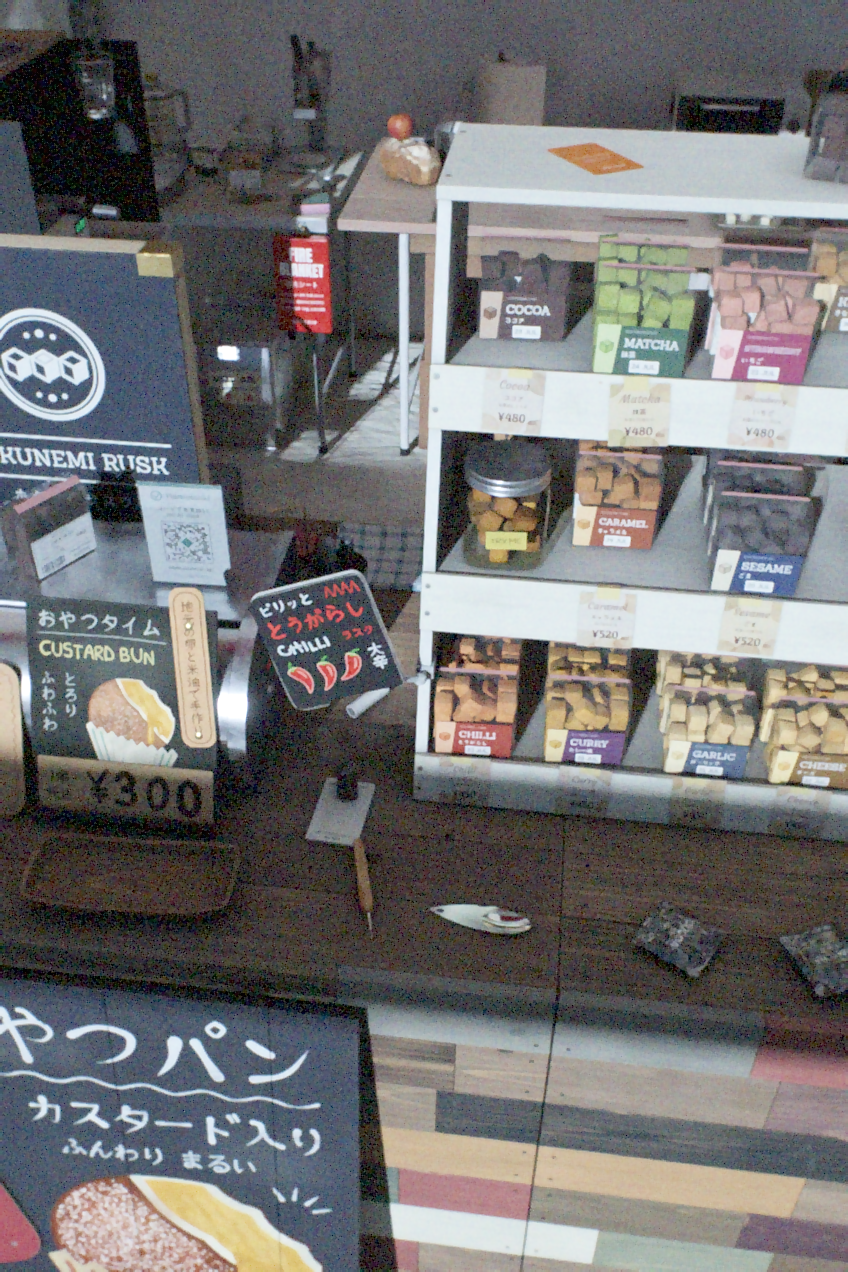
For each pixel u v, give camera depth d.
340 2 3.361
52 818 1.245
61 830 1.239
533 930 1.141
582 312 1.191
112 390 1.297
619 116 3.464
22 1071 1.198
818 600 1.142
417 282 3.874
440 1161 1.286
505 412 1.087
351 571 1.105
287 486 3.244
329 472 3.305
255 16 3.423
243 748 1.195
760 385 1.048
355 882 1.186
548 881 1.188
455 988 1.088
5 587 1.261
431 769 1.255
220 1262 1.314
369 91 3.509
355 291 3.913
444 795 1.265
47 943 1.126
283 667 1.172
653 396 1.064
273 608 1.132
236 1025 1.126
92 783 1.225
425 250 2.973
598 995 1.083
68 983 1.133
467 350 1.119
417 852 1.218
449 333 1.113
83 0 2.379
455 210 1.070
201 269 3.941
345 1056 1.128
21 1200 1.305
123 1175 1.260
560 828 1.245
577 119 3.477
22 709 1.219
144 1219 1.293
